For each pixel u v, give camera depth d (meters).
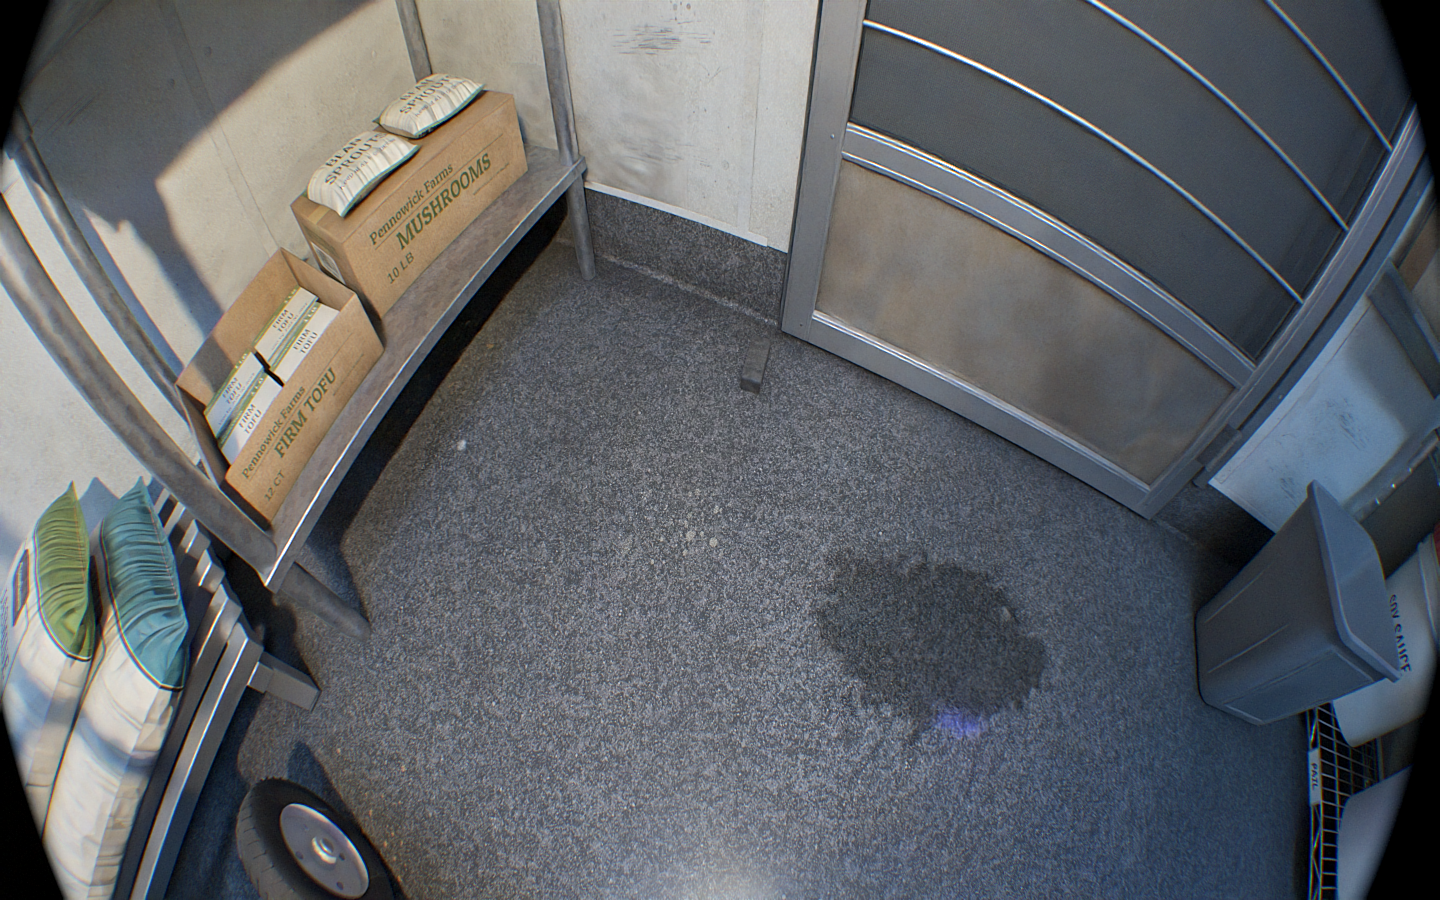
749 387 0.901
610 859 0.525
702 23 0.659
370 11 0.727
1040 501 0.800
